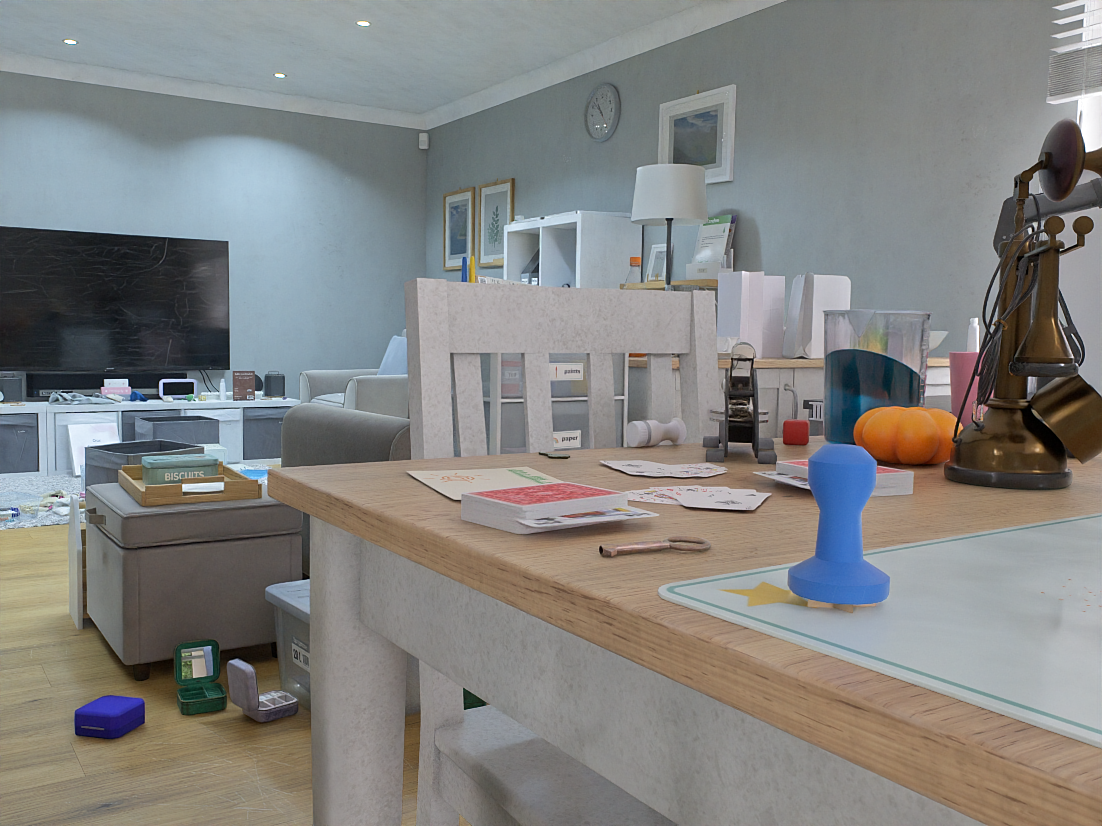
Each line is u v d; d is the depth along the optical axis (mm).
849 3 4163
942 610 433
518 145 6342
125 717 2191
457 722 1076
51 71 6074
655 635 423
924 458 923
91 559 2819
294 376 6997
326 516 740
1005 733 306
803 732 355
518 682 604
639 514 615
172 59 5949
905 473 763
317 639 835
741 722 445
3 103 5964
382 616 770
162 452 4471
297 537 2680
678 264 5092
